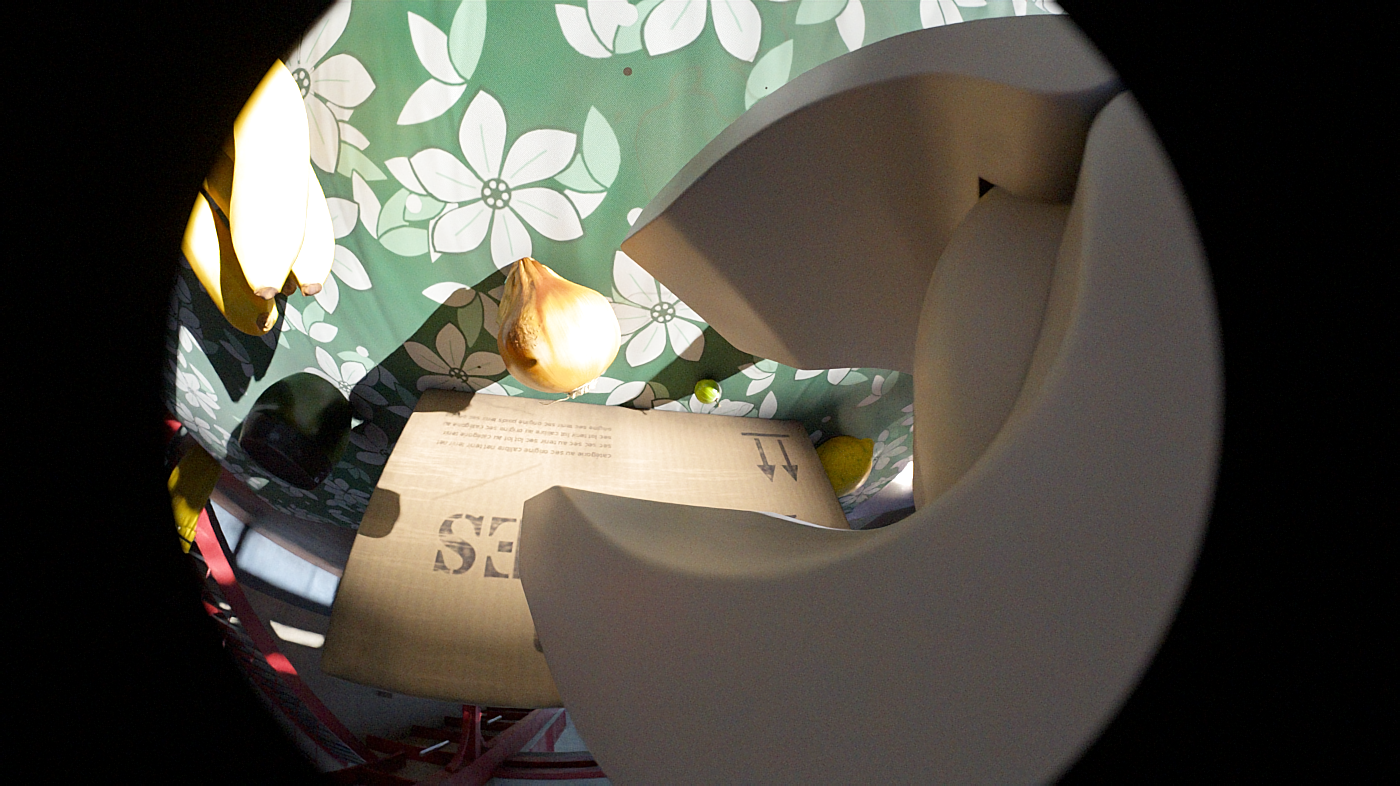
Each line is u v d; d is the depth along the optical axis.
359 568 0.111
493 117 0.107
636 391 0.262
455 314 0.179
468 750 3.077
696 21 0.092
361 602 0.100
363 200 0.111
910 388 0.328
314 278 0.082
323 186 0.094
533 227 0.153
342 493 0.312
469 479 0.176
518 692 0.106
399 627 0.102
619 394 0.261
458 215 0.137
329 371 0.179
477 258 0.158
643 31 0.093
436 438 0.187
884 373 0.299
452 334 0.189
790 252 0.054
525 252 0.163
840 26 0.093
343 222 0.113
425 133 0.101
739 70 0.111
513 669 0.113
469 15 0.068
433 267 0.153
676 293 0.086
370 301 0.153
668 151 0.138
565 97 0.109
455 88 0.091
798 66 0.110
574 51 0.094
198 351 0.104
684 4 0.085
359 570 0.110
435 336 0.186
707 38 0.098
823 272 0.056
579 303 0.145
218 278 0.056
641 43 0.097
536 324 0.135
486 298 0.177
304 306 0.136
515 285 0.153
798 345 0.085
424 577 0.126
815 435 0.363
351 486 0.302
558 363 0.143
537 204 0.145
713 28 0.095
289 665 1.517
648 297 0.201
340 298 0.144
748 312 0.075
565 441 0.224
